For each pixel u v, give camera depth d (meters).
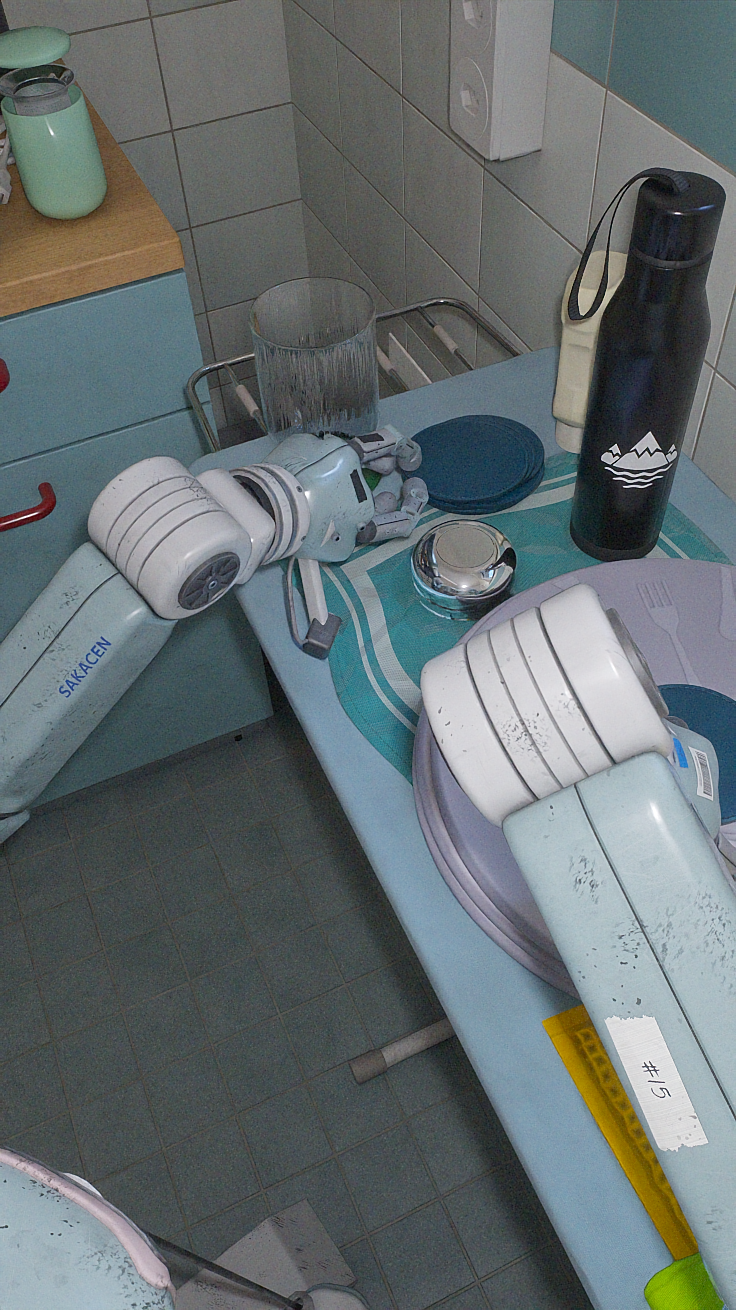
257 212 1.655
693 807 0.345
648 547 0.744
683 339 0.605
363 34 1.241
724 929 0.312
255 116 1.546
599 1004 0.322
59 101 0.997
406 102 1.199
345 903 1.540
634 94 0.820
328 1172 1.308
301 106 1.521
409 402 0.884
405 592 0.742
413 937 0.584
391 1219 1.272
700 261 0.576
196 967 1.487
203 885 1.569
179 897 1.558
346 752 0.659
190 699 1.494
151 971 1.486
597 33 0.837
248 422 1.878
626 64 0.817
